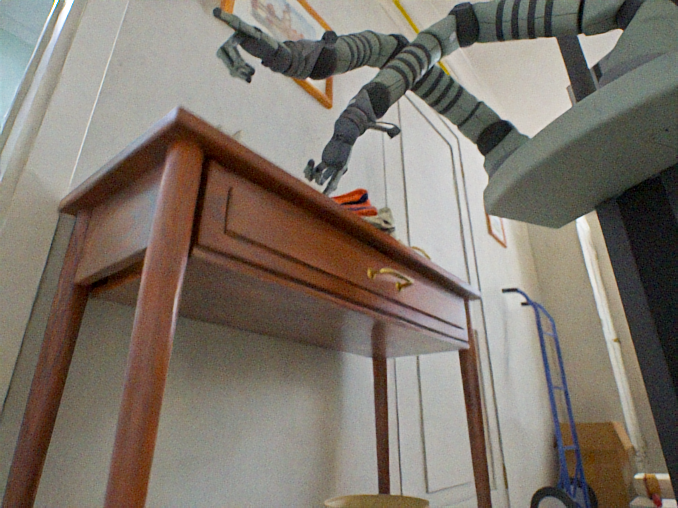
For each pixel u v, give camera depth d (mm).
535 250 3299
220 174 493
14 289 556
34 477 476
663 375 869
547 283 3162
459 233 2108
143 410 355
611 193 1018
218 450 742
